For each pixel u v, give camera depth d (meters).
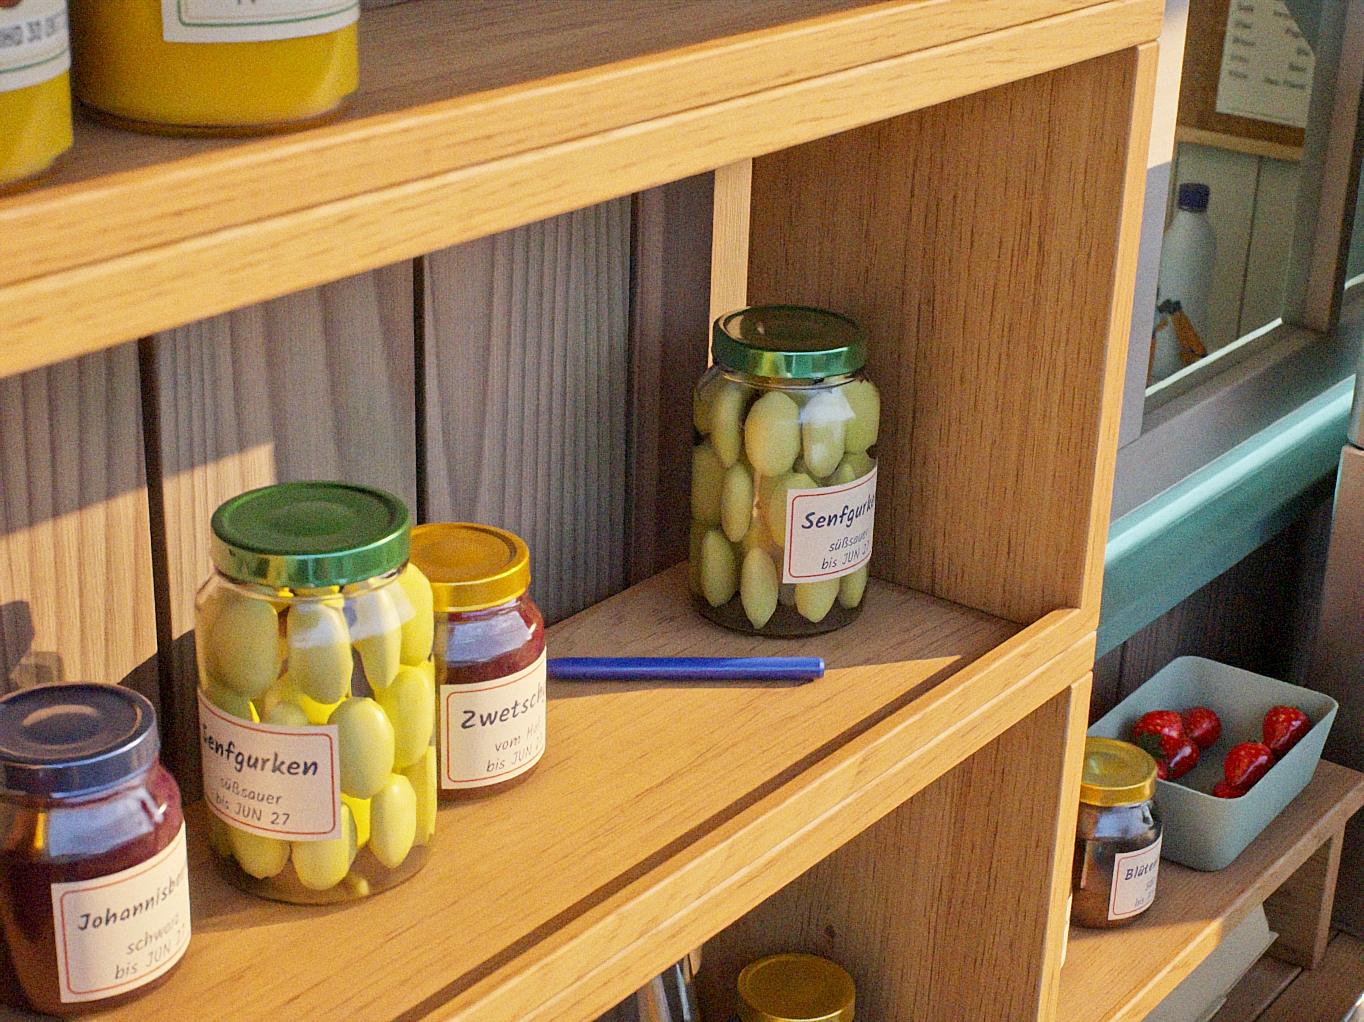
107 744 0.757
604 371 1.085
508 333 1.022
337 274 0.619
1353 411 1.575
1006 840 1.128
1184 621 1.752
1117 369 1.029
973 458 1.075
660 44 0.825
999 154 1.020
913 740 0.961
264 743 0.811
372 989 0.796
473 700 0.895
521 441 1.049
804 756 0.961
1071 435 1.039
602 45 0.820
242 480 0.913
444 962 0.812
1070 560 1.058
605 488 1.110
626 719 0.987
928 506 1.099
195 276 0.579
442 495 1.014
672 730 0.979
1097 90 0.982
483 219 0.661
